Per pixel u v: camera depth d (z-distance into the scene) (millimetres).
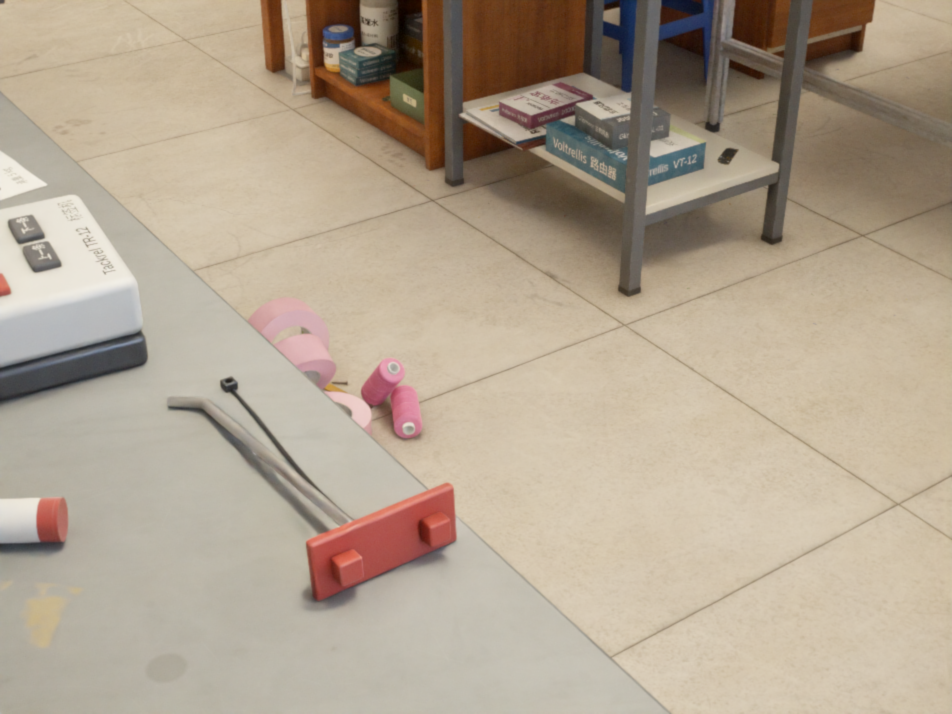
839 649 1662
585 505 1905
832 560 1804
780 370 2205
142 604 490
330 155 2937
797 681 1617
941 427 2068
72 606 489
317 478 555
